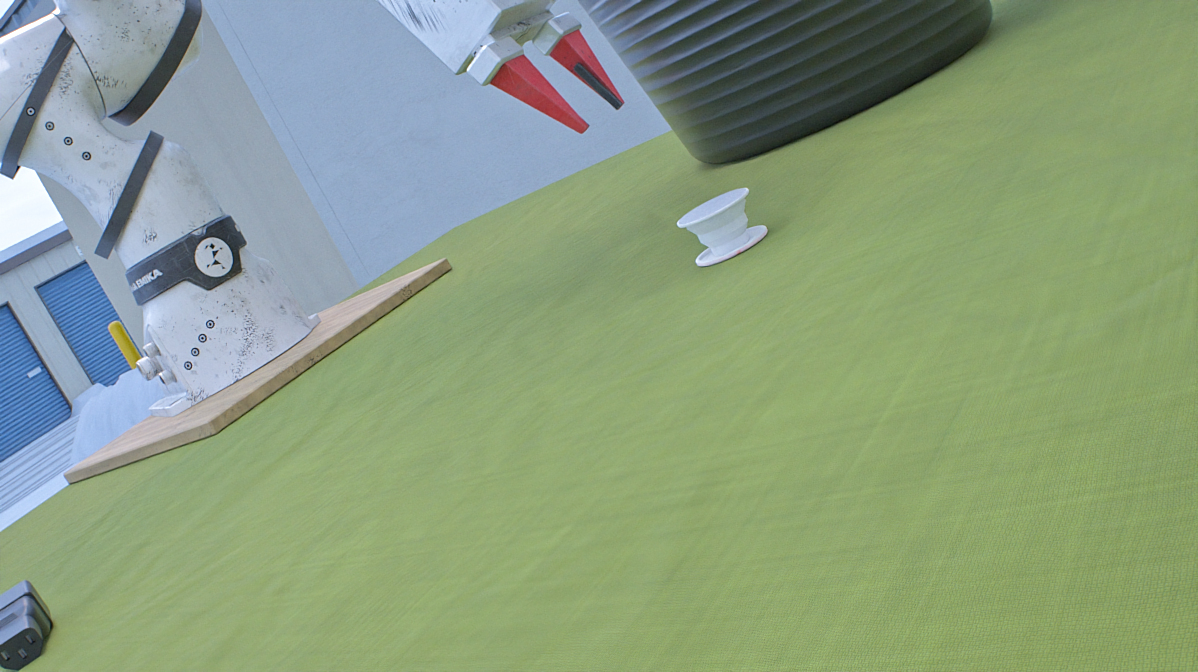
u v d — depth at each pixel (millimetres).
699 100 792
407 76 4988
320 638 345
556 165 4785
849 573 229
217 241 1020
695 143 837
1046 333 286
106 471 1016
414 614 326
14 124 941
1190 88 423
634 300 566
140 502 759
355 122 5304
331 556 419
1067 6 752
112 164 977
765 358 382
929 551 221
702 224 546
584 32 4386
